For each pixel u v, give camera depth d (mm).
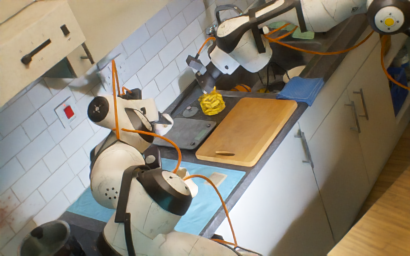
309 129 2247
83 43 1632
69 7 1478
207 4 2614
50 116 2007
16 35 1368
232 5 2350
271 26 2625
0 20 1473
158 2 1911
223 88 2543
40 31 1418
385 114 2836
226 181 1918
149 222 1073
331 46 2417
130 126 1436
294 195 2204
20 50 1379
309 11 1489
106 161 1164
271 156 2048
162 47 2412
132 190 1107
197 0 2558
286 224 2177
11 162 1904
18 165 1926
